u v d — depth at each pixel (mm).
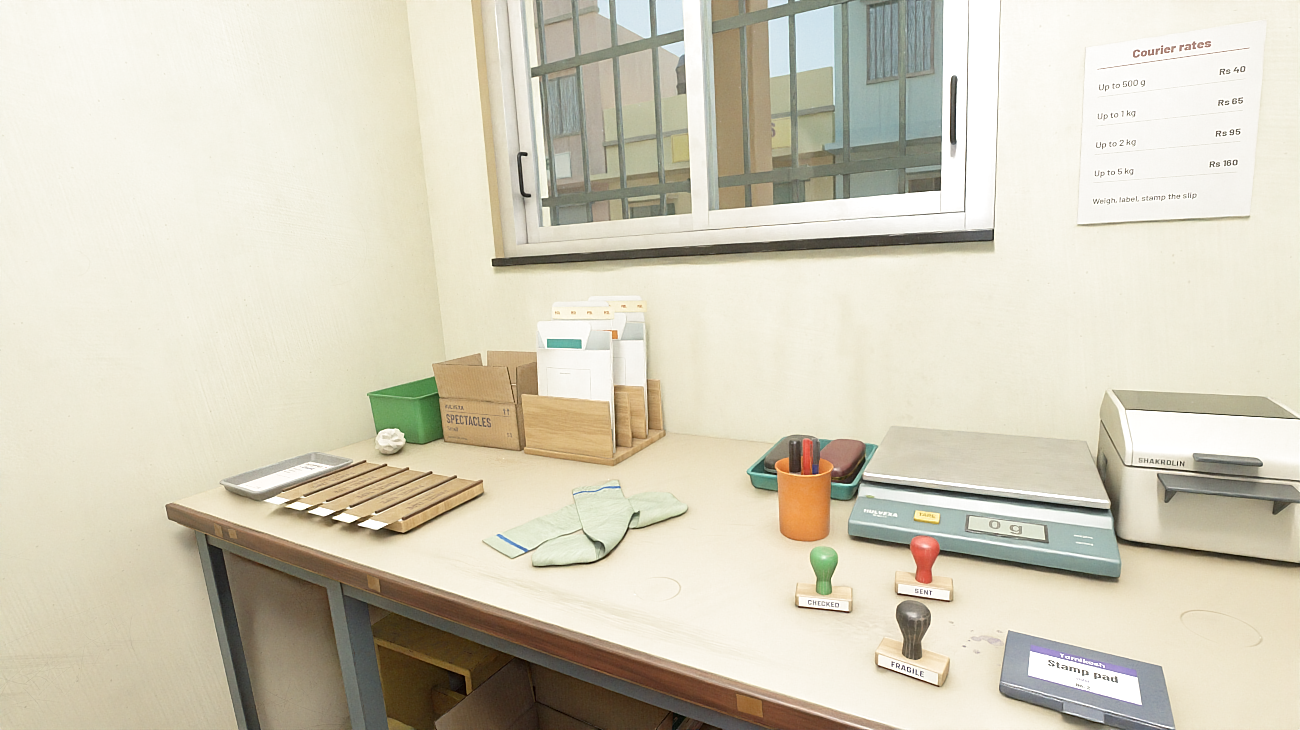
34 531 962
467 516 969
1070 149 937
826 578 660
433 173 1594
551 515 948
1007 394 1043
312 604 1383
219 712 1214
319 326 1375
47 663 979
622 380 1296
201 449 1174
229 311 1209
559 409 1204
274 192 1276
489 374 1273
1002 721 494
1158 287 915
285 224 1299
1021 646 561
